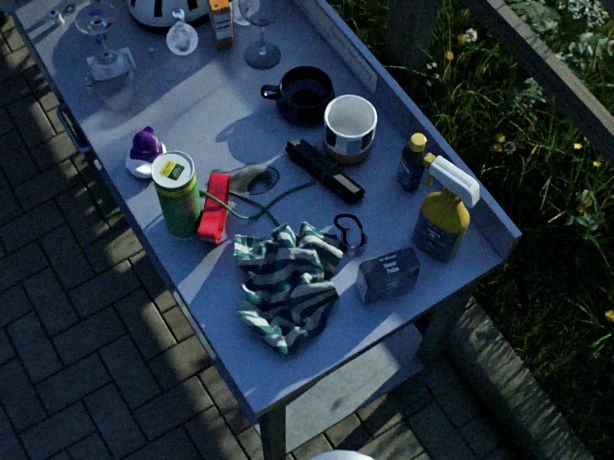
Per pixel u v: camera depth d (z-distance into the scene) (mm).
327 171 1399
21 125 2519
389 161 1462
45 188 2418
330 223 1406
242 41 1581
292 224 1404
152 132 1409
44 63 1557
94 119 1497
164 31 1579
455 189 1202
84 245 2337
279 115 1504
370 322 1327
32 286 2277
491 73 2457
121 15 1611
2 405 2126
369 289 1277
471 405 2138
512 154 2376
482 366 2085
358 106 1422
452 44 2408
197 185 1295
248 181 1440
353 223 1406
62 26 1599
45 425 2100
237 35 1588
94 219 2373
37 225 2362
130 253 2326
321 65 1556
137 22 1582
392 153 1470
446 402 2142
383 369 1888
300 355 1301
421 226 1328
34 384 2152
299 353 1302
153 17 1547
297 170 1452
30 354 2186
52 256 2318
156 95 1522
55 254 2321
